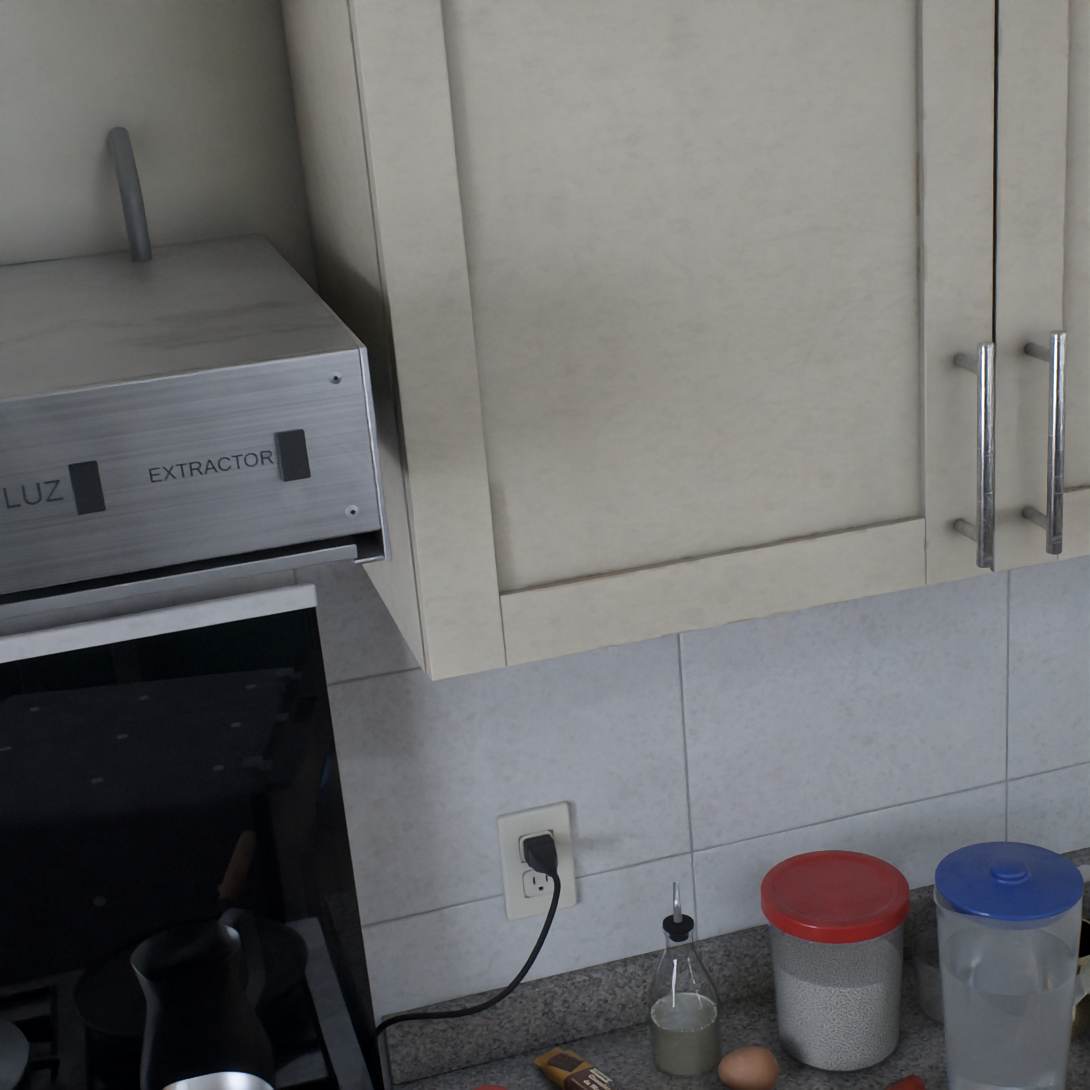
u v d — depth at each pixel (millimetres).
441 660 1202
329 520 990
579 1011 1696
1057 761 1793
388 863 1607
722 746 1671
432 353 1131
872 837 1756
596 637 1231
